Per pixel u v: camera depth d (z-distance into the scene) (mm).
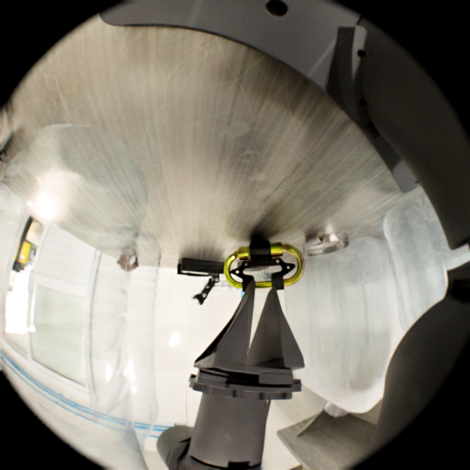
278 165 76
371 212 116
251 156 71
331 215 127
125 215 123
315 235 176
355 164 67
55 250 1021
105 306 1042
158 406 771
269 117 50
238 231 163
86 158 58
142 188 91
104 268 1171
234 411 59
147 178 83
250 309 109
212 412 60
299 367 78
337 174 77
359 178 77
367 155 58
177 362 1013
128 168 72
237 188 96
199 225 148
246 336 89
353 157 62
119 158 64
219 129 56
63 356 673
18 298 1735
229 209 121
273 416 531
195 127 55
